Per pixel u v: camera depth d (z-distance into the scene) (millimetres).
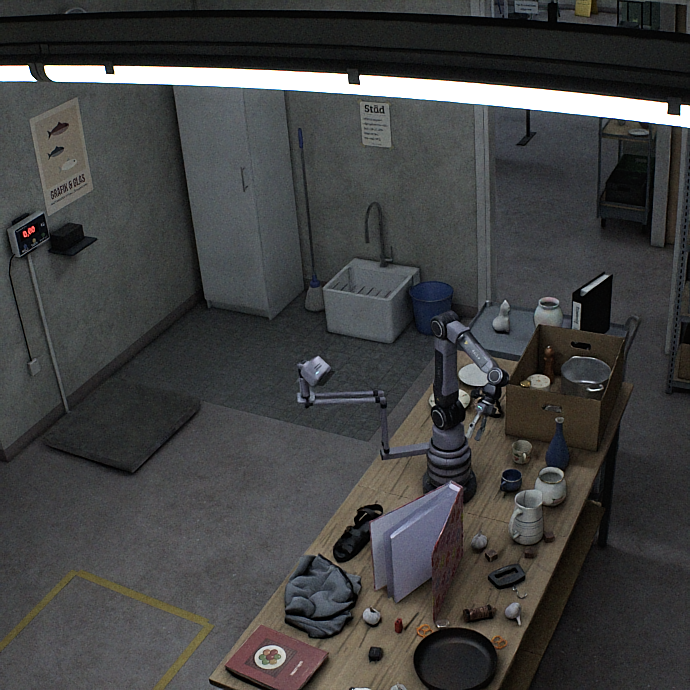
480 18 1546
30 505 5174
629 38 1404
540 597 3117
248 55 1735
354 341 6430
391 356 6232
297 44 1686
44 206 5467
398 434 3976
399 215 6445
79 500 5190
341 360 6238
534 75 1499
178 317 6886
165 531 4927
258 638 3012
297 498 5086
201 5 6346
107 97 5779
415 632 3038
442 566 3060
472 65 1546
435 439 3498
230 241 6568
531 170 8845
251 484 5216
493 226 6215
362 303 6300
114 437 5539
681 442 5195
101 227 5963
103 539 4898
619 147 7971
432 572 2949
